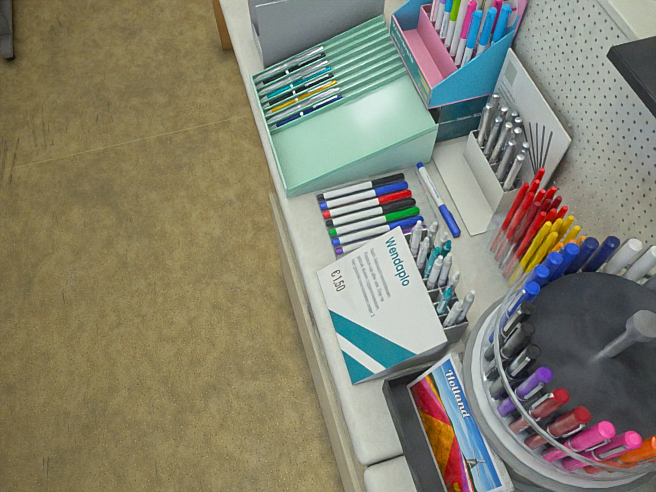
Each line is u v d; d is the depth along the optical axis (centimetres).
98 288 192.5
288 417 170.6
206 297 190.6
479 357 58.6
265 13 89.3
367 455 68.0
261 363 179.1
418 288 71.1
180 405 172.6
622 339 48.1
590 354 51.2
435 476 66.4
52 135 226.5
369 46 92.3
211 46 251.6
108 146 223.5
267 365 178.7
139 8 264.7
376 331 72.3
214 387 175.3
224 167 217.9
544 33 69.7
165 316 187.3
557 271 54.1
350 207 84.1
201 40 253.5
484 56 76.7
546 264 51.5
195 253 199.1
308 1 89.7
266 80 95.5
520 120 76.3
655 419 48.3
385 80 88.3
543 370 45.5
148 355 180.6
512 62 75.6
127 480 162.1
